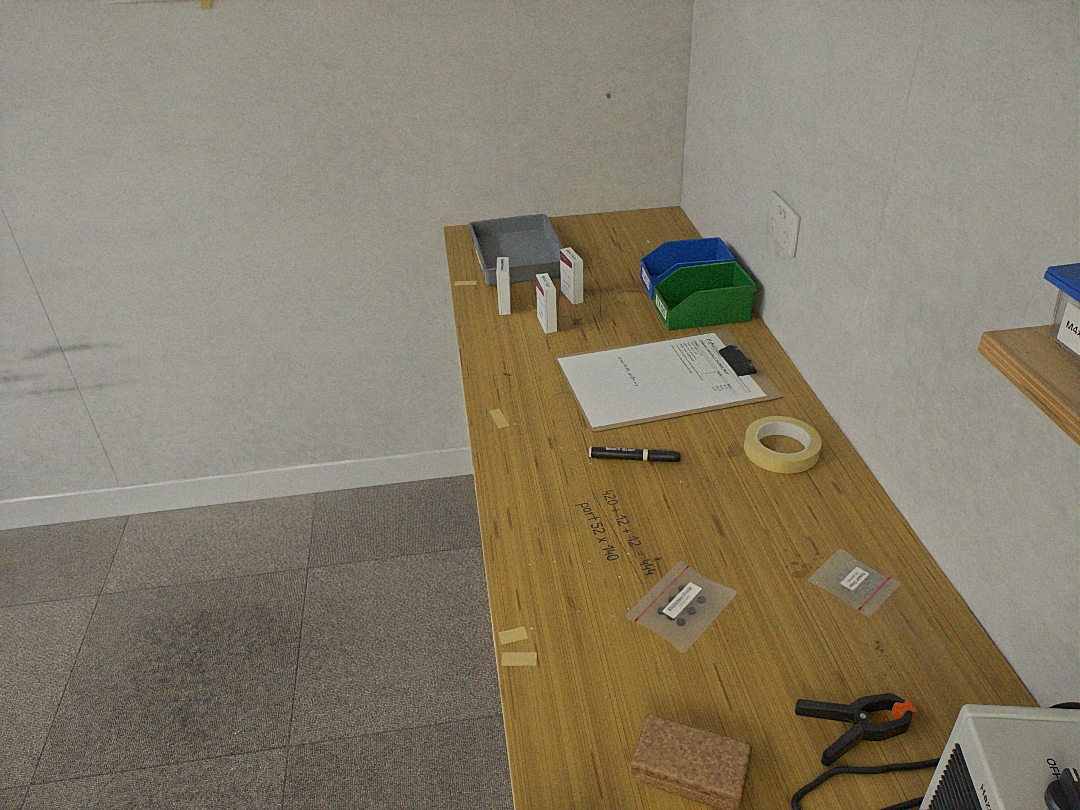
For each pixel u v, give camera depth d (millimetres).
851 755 869
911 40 1012
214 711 1801
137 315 1997
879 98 1097
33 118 1721
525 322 1608
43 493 2243
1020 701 915
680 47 1833
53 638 1973
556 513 1176
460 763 1687
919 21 992
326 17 1696
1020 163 848
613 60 1828
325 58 1739
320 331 2093
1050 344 645
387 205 1936
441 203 1953
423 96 1811
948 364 1010
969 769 672
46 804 1642
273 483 2324
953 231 971
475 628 1962
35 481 2218
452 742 1725
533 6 1742
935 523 1077
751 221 1593
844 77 1182
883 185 1111
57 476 2220
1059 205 801
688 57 1848
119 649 1941
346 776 1672
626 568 1088
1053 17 783
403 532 2227
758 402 1374
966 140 929
